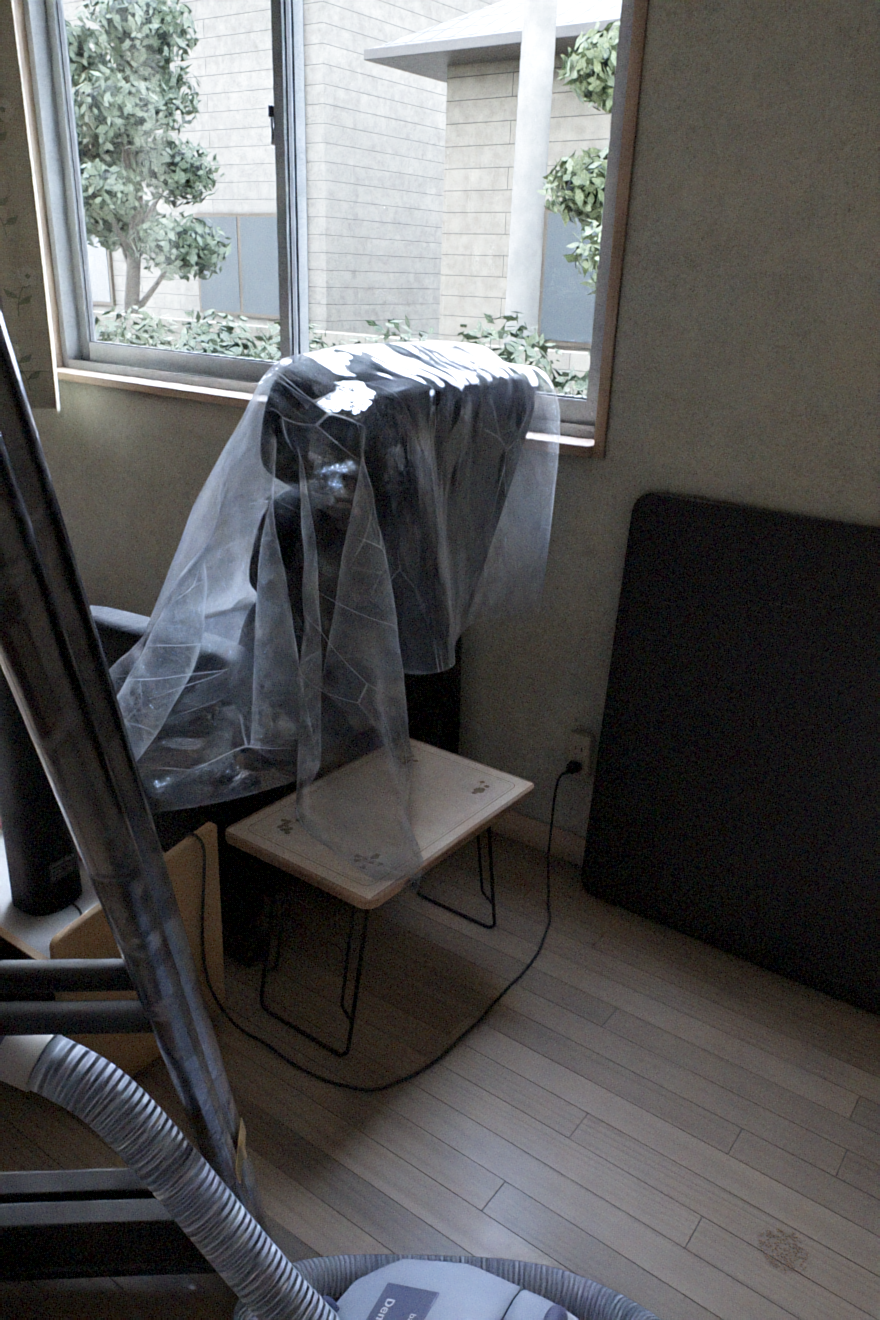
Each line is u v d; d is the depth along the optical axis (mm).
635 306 1672
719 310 1593
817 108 1439
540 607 1948
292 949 1777
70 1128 1403
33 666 382
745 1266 1243
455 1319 955
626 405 1729
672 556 1719
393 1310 980
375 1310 987
